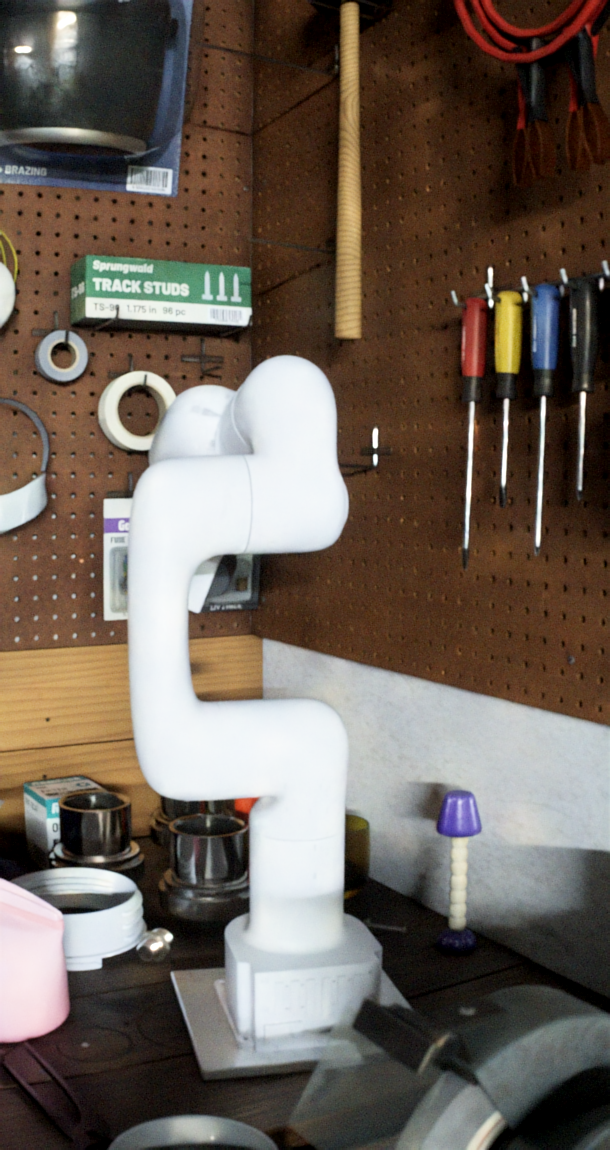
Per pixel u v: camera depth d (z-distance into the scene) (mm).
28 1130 743
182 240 1449
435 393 1155
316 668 1436
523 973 1037
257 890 920
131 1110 785
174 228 1442
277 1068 847
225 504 872
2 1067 839
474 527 1108
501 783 1120
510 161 1028
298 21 1364
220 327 1435
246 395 926
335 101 1296
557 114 964
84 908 1213
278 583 1464
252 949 908
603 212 926
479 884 1153
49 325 1370
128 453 1460
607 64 900
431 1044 490
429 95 1132
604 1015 556
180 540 865
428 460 1171
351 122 1172
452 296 1042
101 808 1311
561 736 1041
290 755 891
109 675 1442
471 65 1067
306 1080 840
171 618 864
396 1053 504
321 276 1343
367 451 1266
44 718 1402
